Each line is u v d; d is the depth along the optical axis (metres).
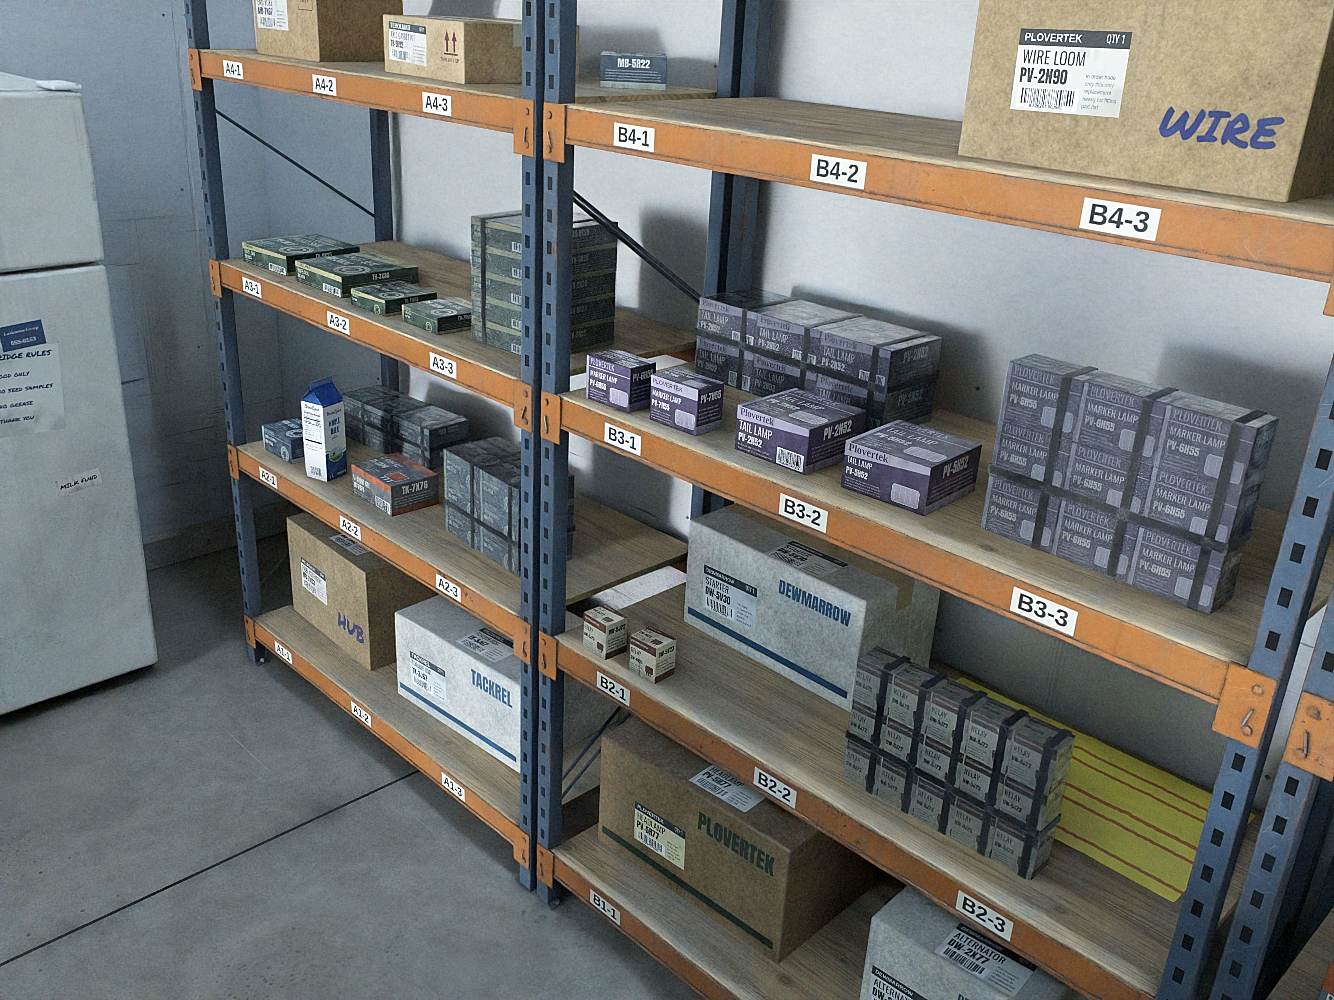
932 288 2.010
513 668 2.552
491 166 2.777
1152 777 1.851
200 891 2.399
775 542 2.084
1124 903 1.588
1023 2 1.328
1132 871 1.646
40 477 2.740
